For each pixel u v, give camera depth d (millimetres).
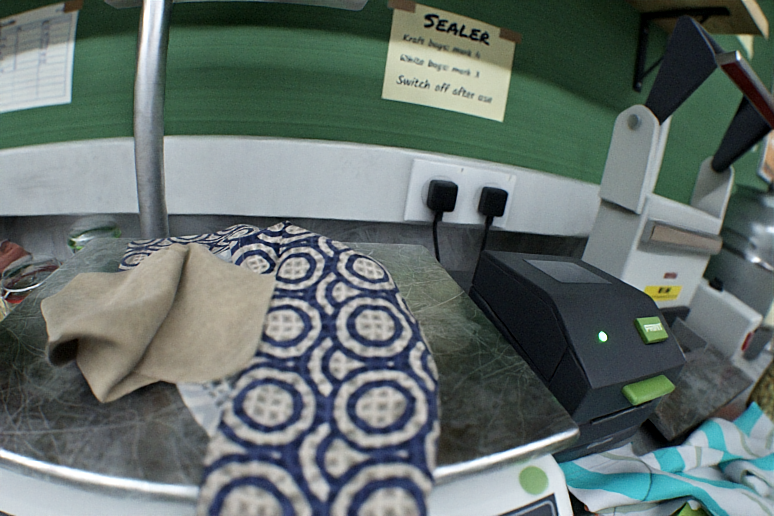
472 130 480
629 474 179
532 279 250
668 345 204
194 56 352
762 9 432
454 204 424
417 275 267
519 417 138
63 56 287
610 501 165
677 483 148
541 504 116
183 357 140
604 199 370
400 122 455
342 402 125
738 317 329
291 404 120
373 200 433
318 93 414
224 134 409
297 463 98
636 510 167
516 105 475
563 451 205
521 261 300
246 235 219
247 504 82
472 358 177
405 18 387
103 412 101
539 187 477
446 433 128
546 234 520
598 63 463
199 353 143
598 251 381
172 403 118
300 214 421
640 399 166
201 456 99
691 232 321
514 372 169
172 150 347
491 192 428
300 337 149
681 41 220
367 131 451
